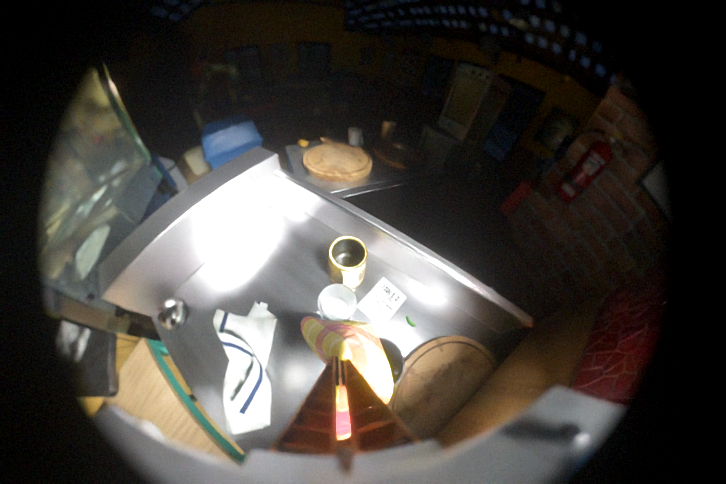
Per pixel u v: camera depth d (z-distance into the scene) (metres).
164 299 0.304
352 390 0.067
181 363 0.243
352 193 0.705
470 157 2.038
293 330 0.341
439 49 2.849
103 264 0.178
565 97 1.253
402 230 1.224
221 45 2.470
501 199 2.330
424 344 0.335
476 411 0.192
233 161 0.413
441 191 2.139
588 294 0.575
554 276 0.818
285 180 0.478
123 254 0.206
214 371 0.256
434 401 0.259
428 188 0.919
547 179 0.686
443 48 2.746
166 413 0.177
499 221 1.972
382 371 0.148
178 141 2.088
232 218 0.424
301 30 3.074
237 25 2.222
